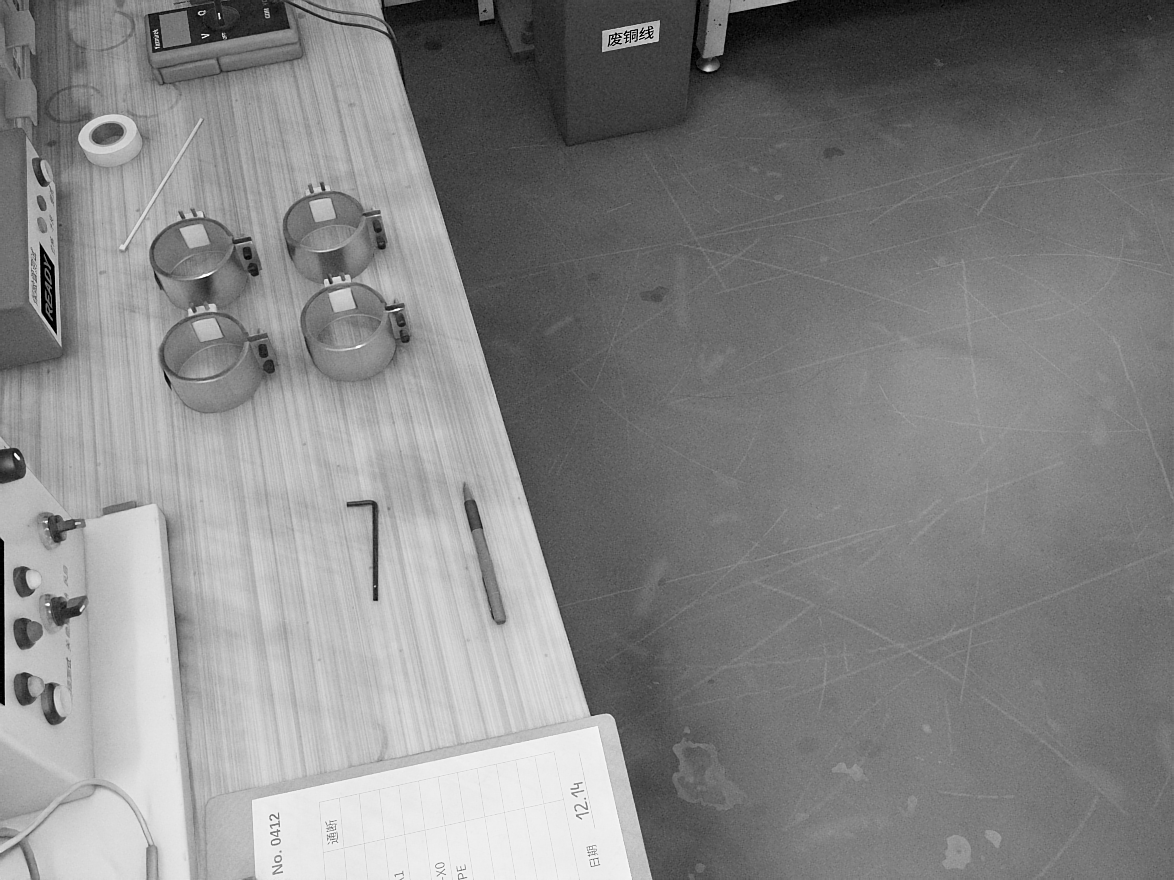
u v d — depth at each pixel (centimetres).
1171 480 191.2
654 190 228.7
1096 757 165.2
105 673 84.1
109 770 80.1
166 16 125.0
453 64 250.1
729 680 171.6
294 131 120.6
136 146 118.1
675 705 169.5
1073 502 188.8
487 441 98.9
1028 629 176.2
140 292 108.3
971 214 225.1
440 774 82.6
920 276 216.1
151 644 85.3
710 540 184.8
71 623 82.4
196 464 97.6
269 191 115.7
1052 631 176.1
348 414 100.5
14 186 103.7
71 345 104.7
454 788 82.0
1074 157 234.0
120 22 130.7
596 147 235.6
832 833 159.2
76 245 111.6
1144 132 238.2
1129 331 208.8
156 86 124.6
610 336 208.1
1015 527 186.2
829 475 191.7
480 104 242.9
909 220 224.2
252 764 83.3
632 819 80.9
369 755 83.7
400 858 79.3
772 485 190.6
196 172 117.2
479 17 255.4
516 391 201.2
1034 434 196.3
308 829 80.4
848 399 200.3
